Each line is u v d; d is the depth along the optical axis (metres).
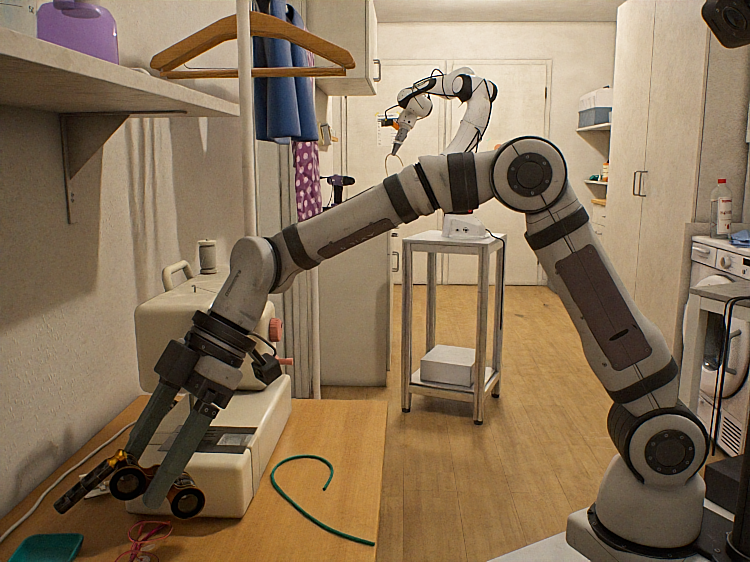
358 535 0.678
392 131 5.568
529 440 2.564
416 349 3.822
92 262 0.921
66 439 0.849
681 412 0.580
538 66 5.391
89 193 0.909
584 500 2.100
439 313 4.727
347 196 5.706
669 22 2.911
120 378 1.016
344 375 3.194
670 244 2.910
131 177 1.051
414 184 0.575
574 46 5.369
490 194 0.575
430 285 3.073
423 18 5.258
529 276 5.754
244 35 1.016
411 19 5.296
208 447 0.725
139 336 0.683
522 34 5.374
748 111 2.591
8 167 0.718
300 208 1.604
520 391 3.115
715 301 1.558
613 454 2.432
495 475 2.277
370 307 3.116
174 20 1.233
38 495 0.753
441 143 5.579
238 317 0.602
